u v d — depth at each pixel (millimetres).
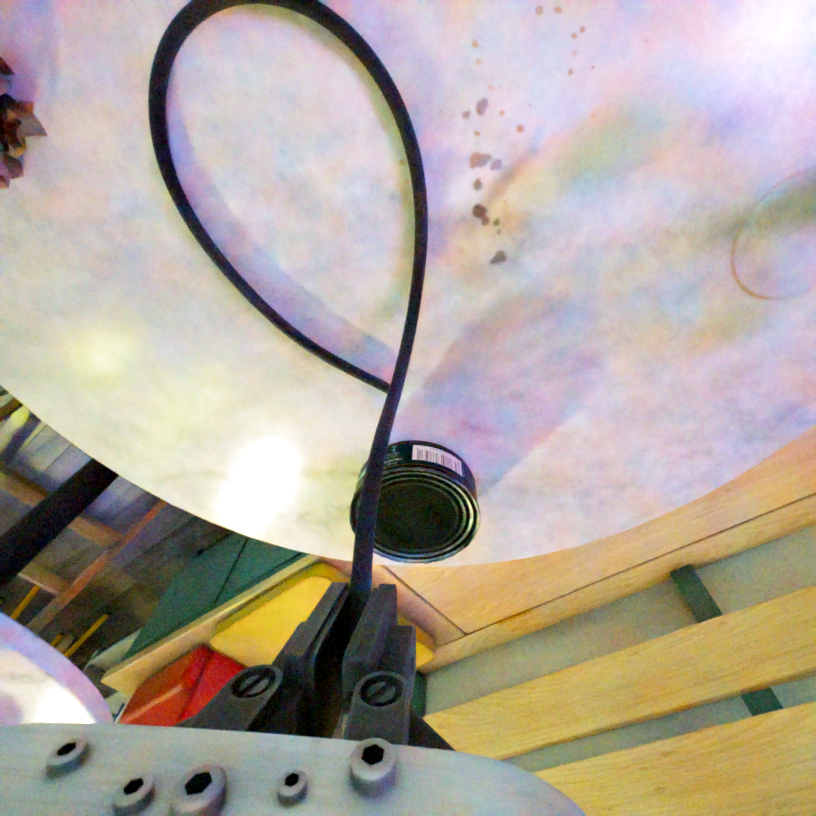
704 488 284
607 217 202
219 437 278
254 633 847
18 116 179
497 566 777
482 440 271
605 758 615
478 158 191
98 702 508
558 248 210
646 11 164
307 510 309
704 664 619
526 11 165
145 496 1340
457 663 964
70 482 799
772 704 560
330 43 173
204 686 879
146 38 174
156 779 53
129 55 177
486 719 765
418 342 238
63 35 175
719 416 255
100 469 847
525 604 831
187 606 1075
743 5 162
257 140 191
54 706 485
